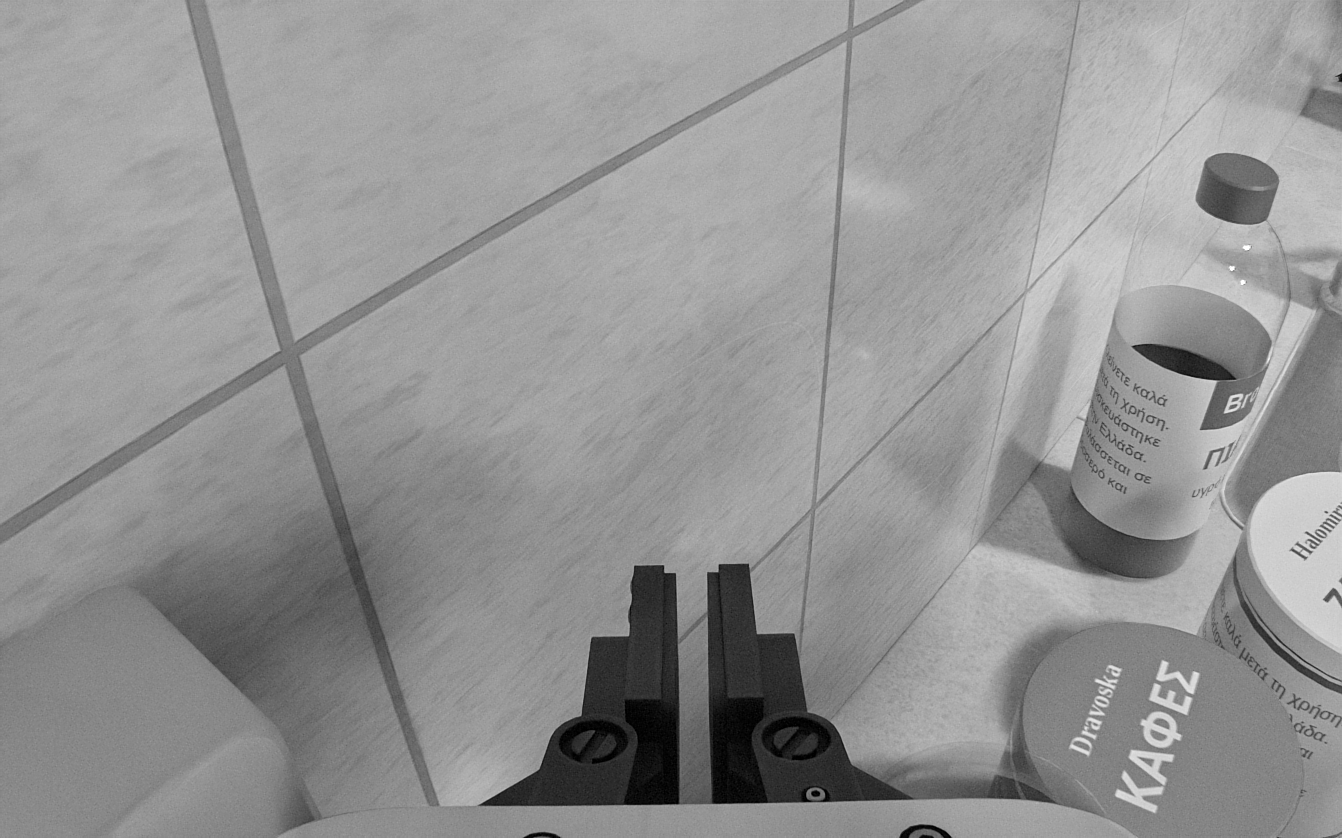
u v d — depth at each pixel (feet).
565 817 0.372
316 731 0.644
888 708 1.501
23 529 0.437
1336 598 1.130
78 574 0.468
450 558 0.680
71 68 0.377
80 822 0.388
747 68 0.713
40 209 0.390
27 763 0.408
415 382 0.593
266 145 0.459
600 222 0.661
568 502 0.759
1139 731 1.040
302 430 0.543
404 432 0.602
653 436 0.811
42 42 0.364
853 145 0.869
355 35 0.470
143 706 0.430
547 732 0.871
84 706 0.430
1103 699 1.072
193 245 0.451
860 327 1.023
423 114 0.520
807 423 1.017
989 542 1.729
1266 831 0.945
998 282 1.290
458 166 0.552
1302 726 1.160
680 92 0.668
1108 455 1.548
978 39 0.975
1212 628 1.288
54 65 0.371
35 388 0.417
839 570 1.257
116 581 0.486
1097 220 1.541
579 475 0.756
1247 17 1.869
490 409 0.652
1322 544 1.192
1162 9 1.408
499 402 0.656
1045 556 1.701
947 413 1.335
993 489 1.672
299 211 0.487
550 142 0.598
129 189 0.416
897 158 0.941
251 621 0.566
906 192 0.983
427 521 0.648
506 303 0.625
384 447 0.594
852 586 1.319
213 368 0.485
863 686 1.532
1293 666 1.136
